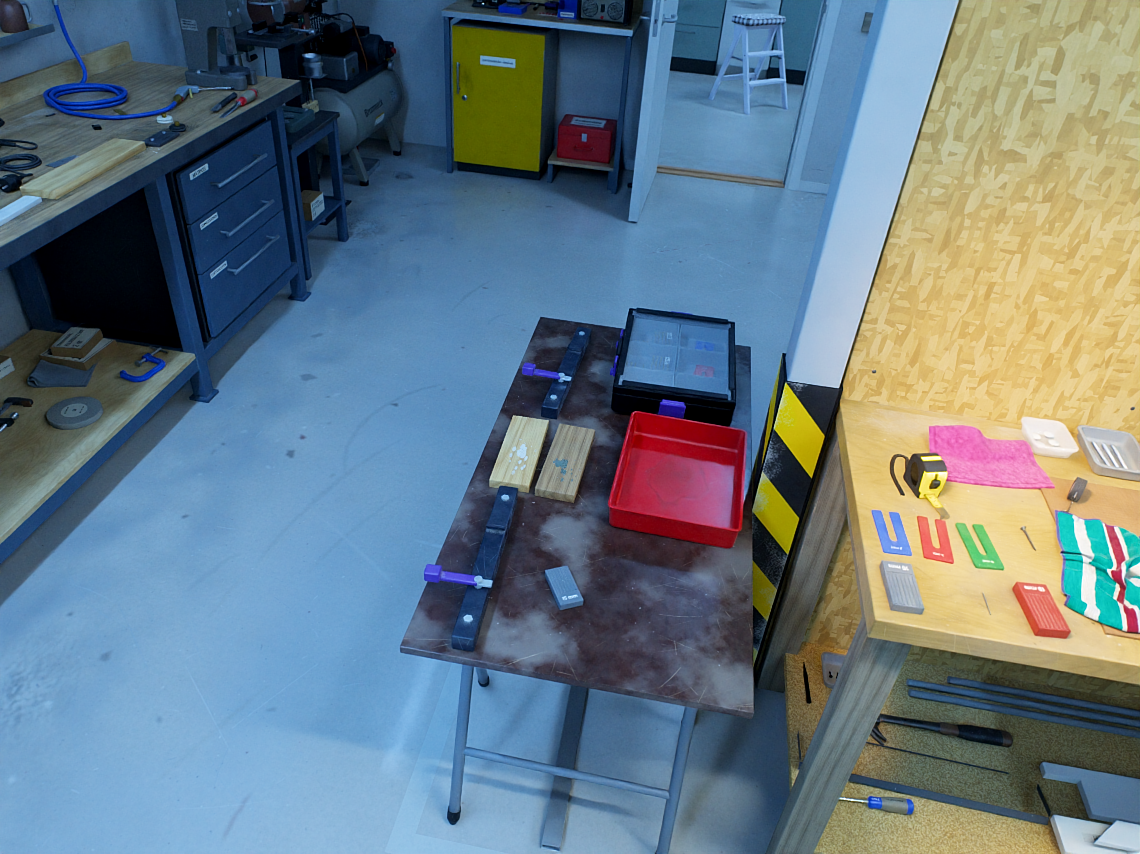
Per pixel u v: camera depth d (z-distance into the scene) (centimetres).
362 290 373.1
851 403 163.2
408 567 239.2
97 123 261.7
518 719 201.4
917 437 155.3
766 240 448.9
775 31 652.8
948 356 155.7
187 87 291.8
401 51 509.0
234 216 296.0
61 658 206.9
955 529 135.0
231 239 296.4
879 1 127.9
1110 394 154.4
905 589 121.4
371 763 189.7
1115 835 163.2
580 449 184.8
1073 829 166.9
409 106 527.7
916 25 123.0
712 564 161.5
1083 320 147.3
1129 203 134.9
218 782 183.7
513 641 143.3
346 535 248.0
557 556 160.5
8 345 288.0
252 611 222.7
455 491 267.2
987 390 158.3
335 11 494.5
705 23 714.9
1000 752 184.4
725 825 183.3
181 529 245.6
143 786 181.8
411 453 281.4
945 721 190.0
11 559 231.9
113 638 212.8
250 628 218.1
